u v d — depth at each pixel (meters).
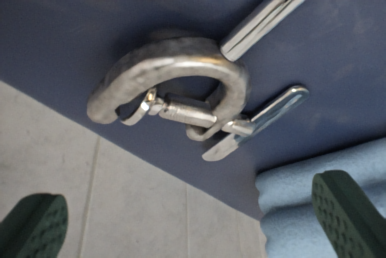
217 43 0.169
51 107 0.213
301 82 0.222
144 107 0.167
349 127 0.286
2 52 0.171
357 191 0.095
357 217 0.084
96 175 0.372
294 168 0.310
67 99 0.207
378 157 0.286
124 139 0.253
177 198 0.504
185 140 0.263
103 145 0.399
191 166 0.304
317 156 0.324
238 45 0.161
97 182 0.369
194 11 0.164
